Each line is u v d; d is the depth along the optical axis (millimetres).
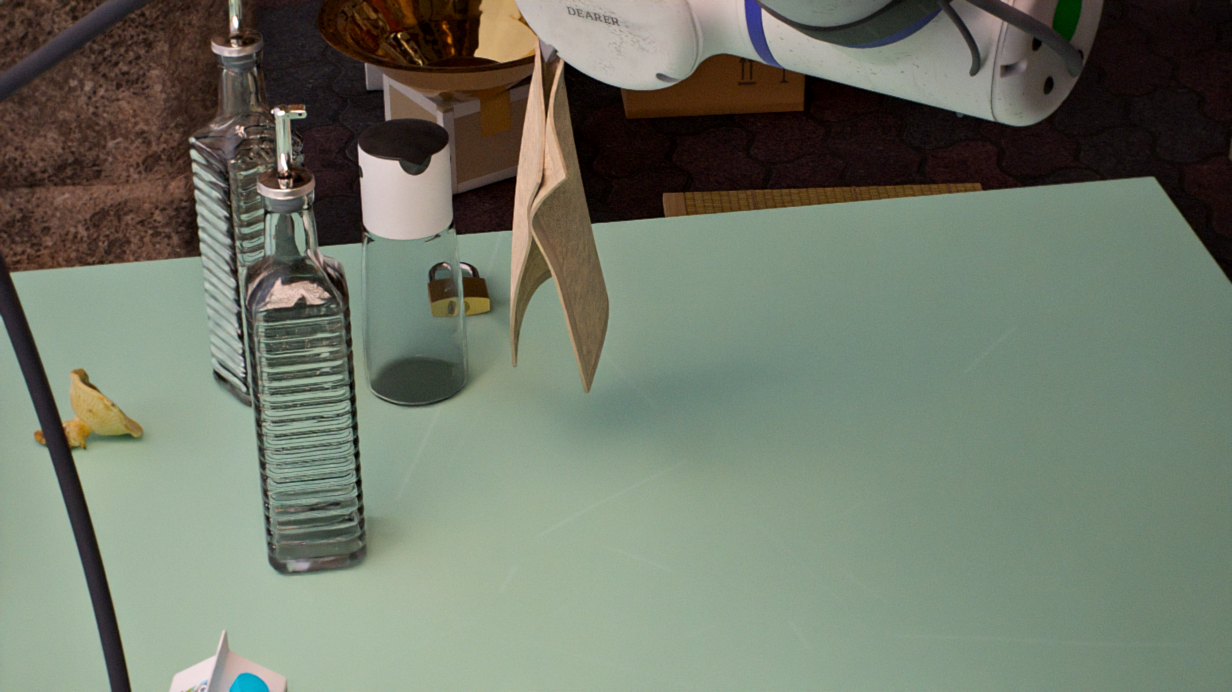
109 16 779
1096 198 2056
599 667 1560
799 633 1586
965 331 1885
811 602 1612
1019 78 1104
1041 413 1792
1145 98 3963
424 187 1728
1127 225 2018
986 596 1616
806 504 1702
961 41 1101
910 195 3675
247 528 1685
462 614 1605
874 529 1678
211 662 1410
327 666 1563
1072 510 1693
